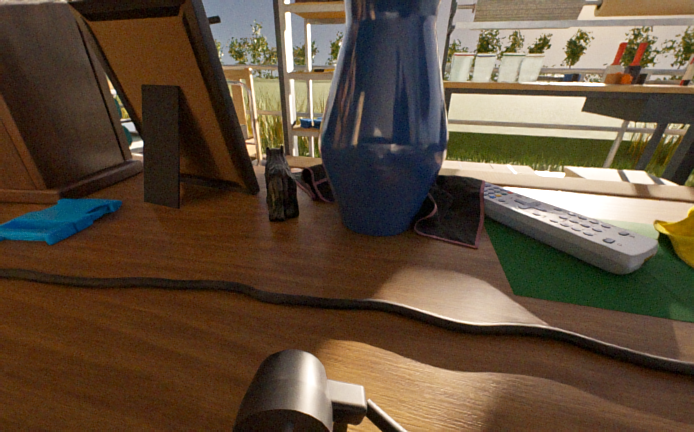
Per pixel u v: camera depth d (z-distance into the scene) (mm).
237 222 305
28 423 127
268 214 324
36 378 146
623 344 171
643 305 201
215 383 145
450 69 2385
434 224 306
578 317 191
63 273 223
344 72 226
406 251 260
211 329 176
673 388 147
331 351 164
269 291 208
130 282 207
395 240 277
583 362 160
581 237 244
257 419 100
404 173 232
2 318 181
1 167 316
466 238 280
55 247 256
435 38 221
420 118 220
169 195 332
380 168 229
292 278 222
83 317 183
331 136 240
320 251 257
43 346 163
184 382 146
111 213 319
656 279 228
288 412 100
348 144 229
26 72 300
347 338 172
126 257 244
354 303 191
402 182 238
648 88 1367
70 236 273
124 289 208
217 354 161
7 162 313
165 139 321
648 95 1390
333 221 311
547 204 306
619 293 212
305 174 361
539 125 2416
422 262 244
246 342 168
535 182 663
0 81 279
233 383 146
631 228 308
